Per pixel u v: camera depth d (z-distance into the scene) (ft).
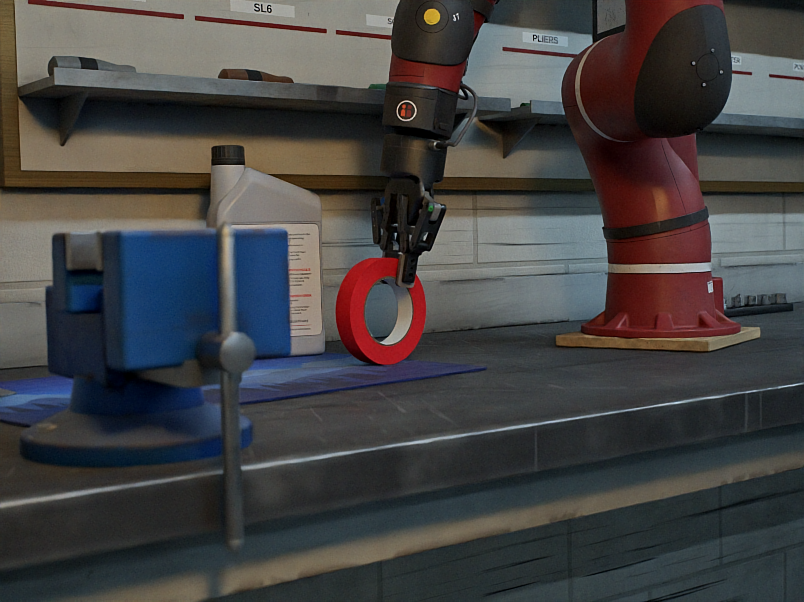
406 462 2.853
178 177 5.073
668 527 7.138
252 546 2.777
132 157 4.940
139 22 4.938
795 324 6.030
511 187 6.199
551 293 6.431
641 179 5.016
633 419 3.321
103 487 2.408
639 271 5.019
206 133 5.139
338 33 5.521
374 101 5.171
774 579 7.777
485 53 6.056
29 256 4.779
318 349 4.862
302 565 2.861
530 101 5.720
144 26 4.952
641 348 4.907
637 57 4.401
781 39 7.497
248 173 4.724
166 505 2.482
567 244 6.558
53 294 2.747
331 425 3.134
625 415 3.301
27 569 2.461
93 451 2.620
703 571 7.346
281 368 4.426
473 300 6.106
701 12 4.290
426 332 5.931
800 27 7.609
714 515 7.391
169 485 2.485
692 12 4.283
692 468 3.704
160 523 2.476
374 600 5.858
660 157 5.015
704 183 7.111
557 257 6.516
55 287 2.730
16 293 4.753
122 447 2.620
